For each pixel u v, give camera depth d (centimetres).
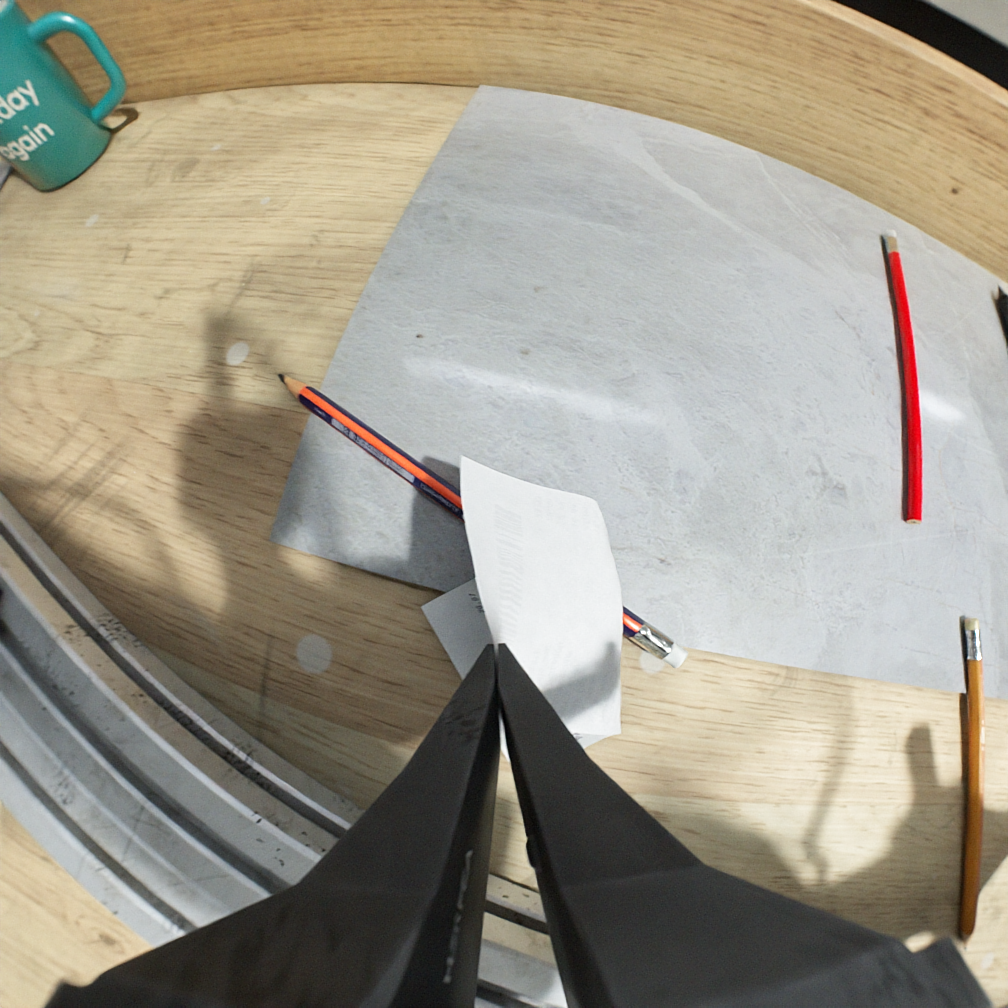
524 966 9.5
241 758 12.6
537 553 12.2
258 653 14.8
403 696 14.7
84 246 18.3
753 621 15.1
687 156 19.2
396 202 18.4
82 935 11.9
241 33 16.8
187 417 16.3
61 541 15.2
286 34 17.1
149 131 20.2
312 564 15.4
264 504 15.8
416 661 15.0
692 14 13.5
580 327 16.9
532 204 18.1
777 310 17.5
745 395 16.6
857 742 14.5
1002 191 14.6
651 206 18.3
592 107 19.9
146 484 15.8
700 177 18.9
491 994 9.7
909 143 15.1
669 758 14.5
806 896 13.3
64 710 10.6
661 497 15.8
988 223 16.6
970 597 15.3
